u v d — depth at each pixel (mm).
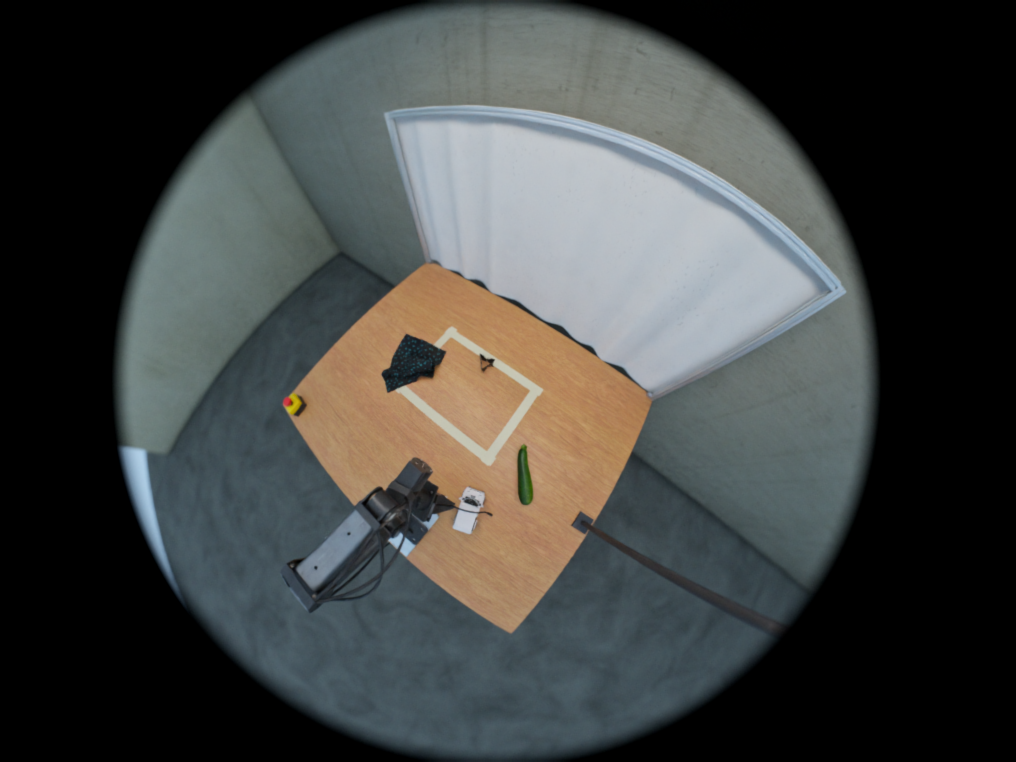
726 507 1104
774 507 714
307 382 810
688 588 191
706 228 301
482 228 727
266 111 701
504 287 925
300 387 800
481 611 519
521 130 360
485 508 654
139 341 779
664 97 201
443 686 849
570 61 224
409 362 804
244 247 1427
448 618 1098
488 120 369
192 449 1393
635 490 1449
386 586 1167
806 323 282
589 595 1159
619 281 558
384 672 861
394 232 1300
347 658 872
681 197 294
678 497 1405
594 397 800
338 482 664
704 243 324
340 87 456
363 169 899
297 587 210
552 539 615
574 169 385
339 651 889
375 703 712
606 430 752
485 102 392
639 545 1284
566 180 420
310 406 769
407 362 820
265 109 683
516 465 708
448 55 289
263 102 618
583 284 672
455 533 621
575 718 692
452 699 798
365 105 520
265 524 1236
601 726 624
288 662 743
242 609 861
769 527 836
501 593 545
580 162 363
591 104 290
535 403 790
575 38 176
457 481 686
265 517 1260
